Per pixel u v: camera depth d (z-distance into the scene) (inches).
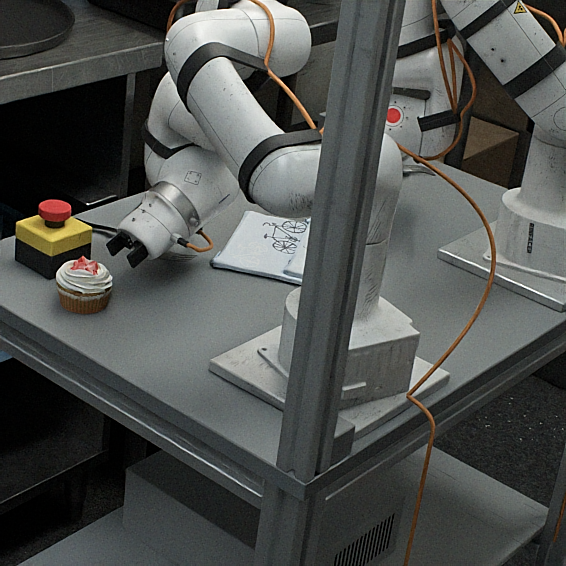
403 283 69.11
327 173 47.25
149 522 78.10
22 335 62.57
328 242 48.63
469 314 66.92
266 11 57.32
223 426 55.52
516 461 107.85
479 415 113.38
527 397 116.92
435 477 88.27
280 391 57.38
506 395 116.80
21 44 72.55
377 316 57.85
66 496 93.79
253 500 55.44
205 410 56.43
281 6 58.59
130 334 61.28
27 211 89.92
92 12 87.33
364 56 44.73
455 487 87.53
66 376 61.38
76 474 91.02
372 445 55.92
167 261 68.20
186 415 56.02
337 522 75.79
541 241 69.69
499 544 82.71
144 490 77.52
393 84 69.79
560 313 68.18
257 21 56.97
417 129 70.26
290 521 54.35
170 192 63.82
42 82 72.40
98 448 92.38
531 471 106.84
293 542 54.65
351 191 46.85
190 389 57.74
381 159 53.93
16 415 94.94
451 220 76.94
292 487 53.11
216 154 65.19
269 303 65.49
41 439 92.72
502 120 138.29
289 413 52.00
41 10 80.50
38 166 85.93
